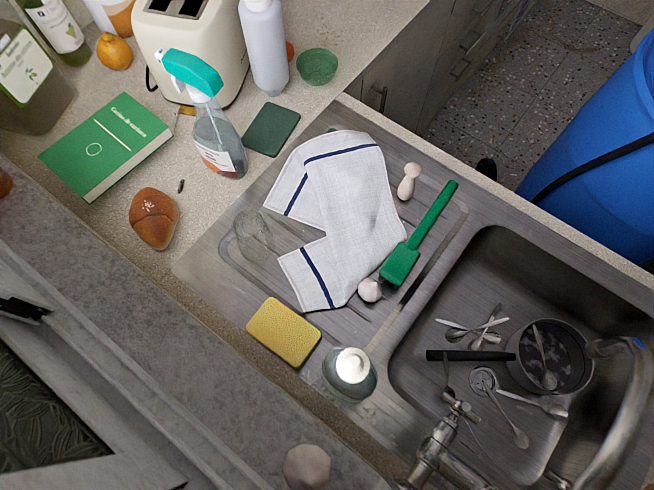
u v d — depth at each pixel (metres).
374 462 0.617
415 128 1.668
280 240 0.760
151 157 0.825
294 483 0.391
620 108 0.958
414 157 0.822
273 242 0.737
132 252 0.747
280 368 0.669
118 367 0.428
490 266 0.884
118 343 0.467
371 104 1.098
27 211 0.532
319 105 0.875
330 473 0.418
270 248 0.752
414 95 1.382
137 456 0.345
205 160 0.767
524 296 0.870
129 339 0.469
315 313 0.708
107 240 0.756
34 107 0.786
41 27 0.818
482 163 1.708
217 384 0.450
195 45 0.711
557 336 0.830
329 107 0.870
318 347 0.679
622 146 0.930
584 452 0.696
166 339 0.469
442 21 1.179
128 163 0.765
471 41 1.591
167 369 0.456
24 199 0.538
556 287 0.806
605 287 0.721
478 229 0.763
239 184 0.801
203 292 0.715
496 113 1.993
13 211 0.532
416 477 0.494
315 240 0.760
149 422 0.408
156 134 0.778
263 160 0.822
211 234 0.757
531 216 0.775
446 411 0.787
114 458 0.312
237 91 0.859
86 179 0.740
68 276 0.498
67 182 0.738
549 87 2.055
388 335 0.687
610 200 1.045
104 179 0.744
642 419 0.338
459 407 0.518
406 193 0.757
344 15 0.979
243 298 0.711
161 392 0.422
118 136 0.776
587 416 0.753
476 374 0.822
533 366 0.815
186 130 0.850
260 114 0.854
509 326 0.850
